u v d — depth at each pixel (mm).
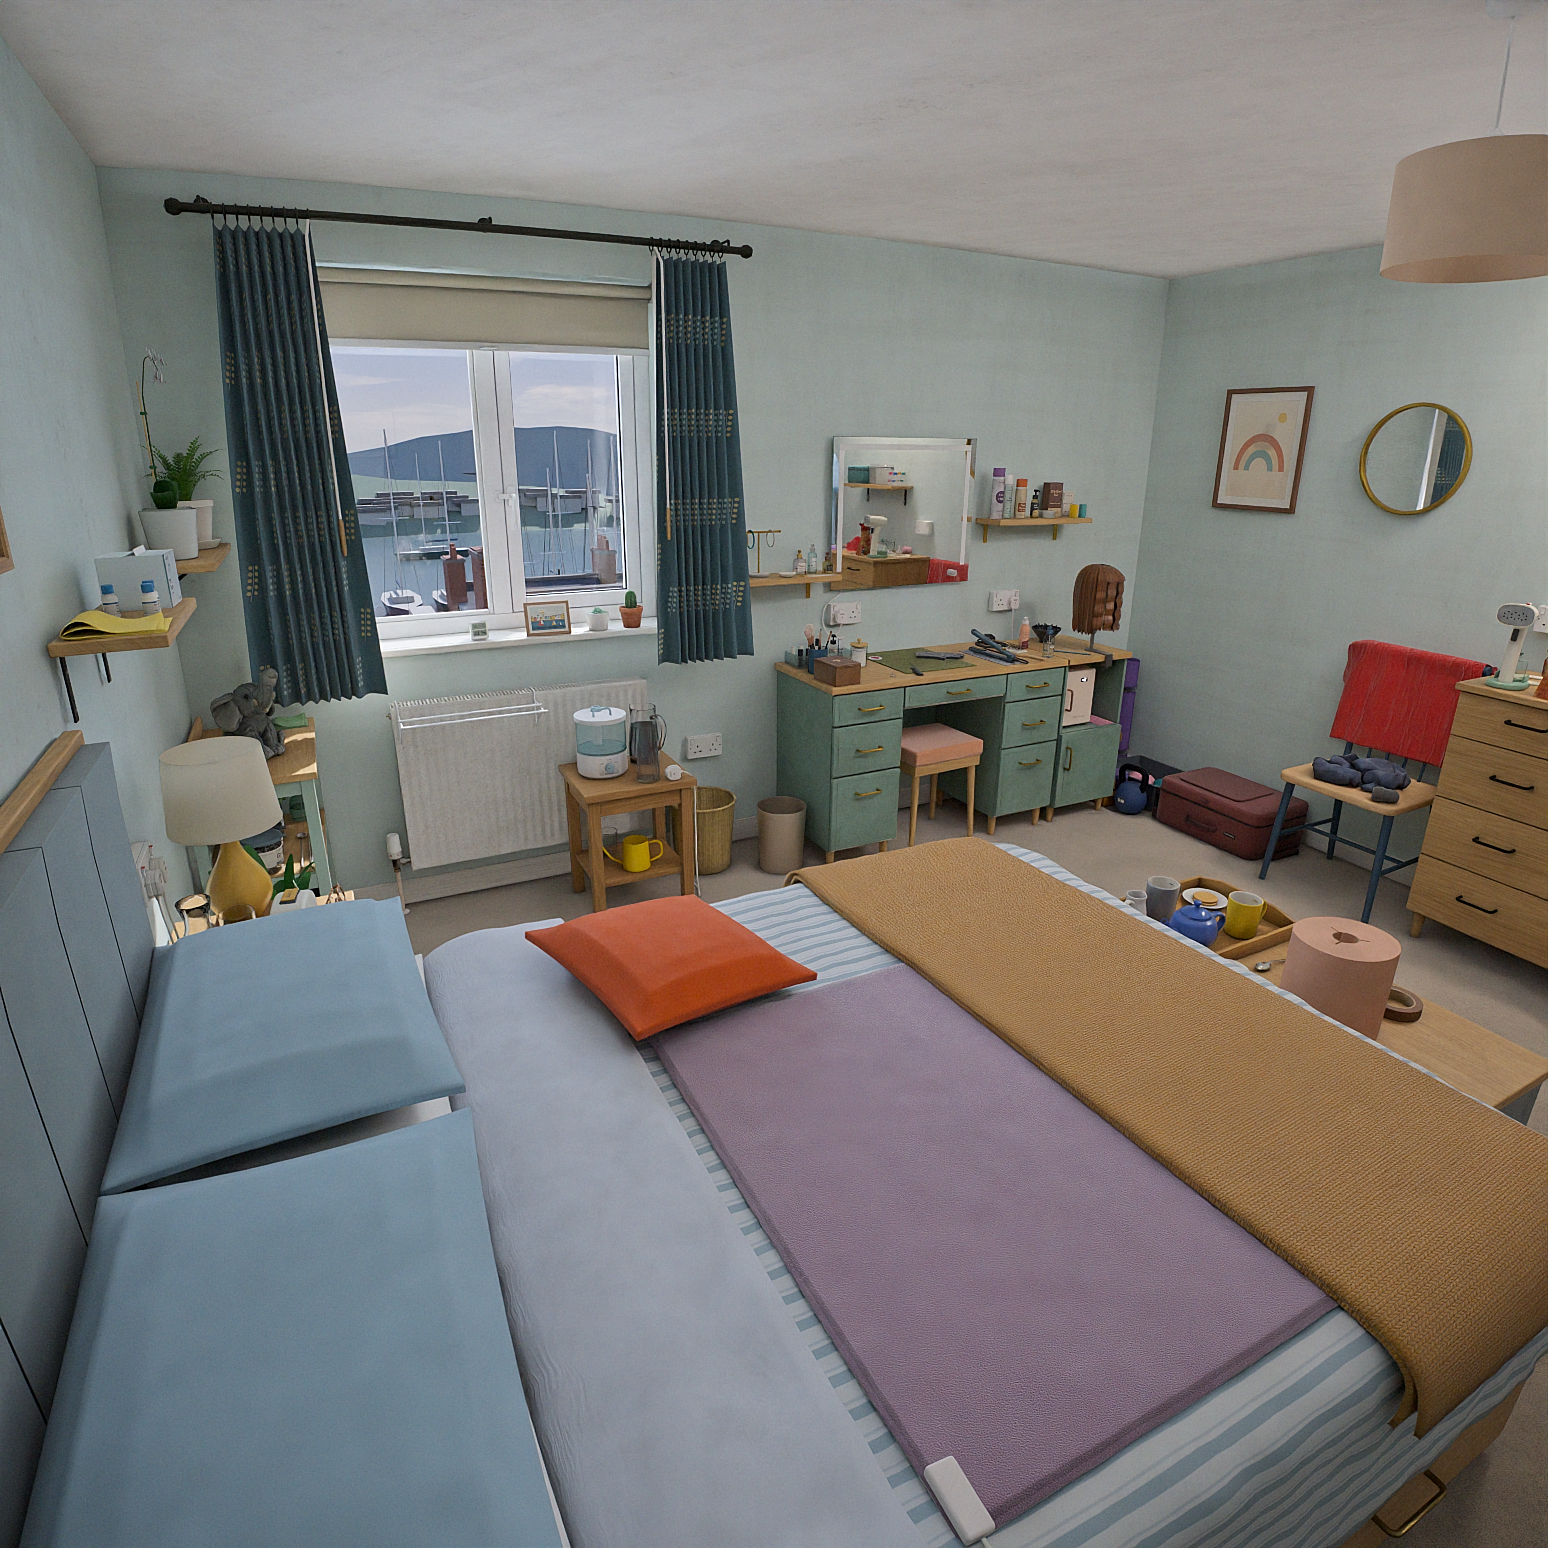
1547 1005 2692
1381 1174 1231
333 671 2801
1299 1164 1253
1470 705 2797
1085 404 4043
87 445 1928
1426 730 3247
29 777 1241
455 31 1643
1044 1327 1040
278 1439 688
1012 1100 1419
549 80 1887
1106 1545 834
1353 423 3414
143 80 1796
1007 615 4197
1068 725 4031
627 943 1632
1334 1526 1055
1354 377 3382
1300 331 3542
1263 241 3245
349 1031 1205
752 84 1919
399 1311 805
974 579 4053
